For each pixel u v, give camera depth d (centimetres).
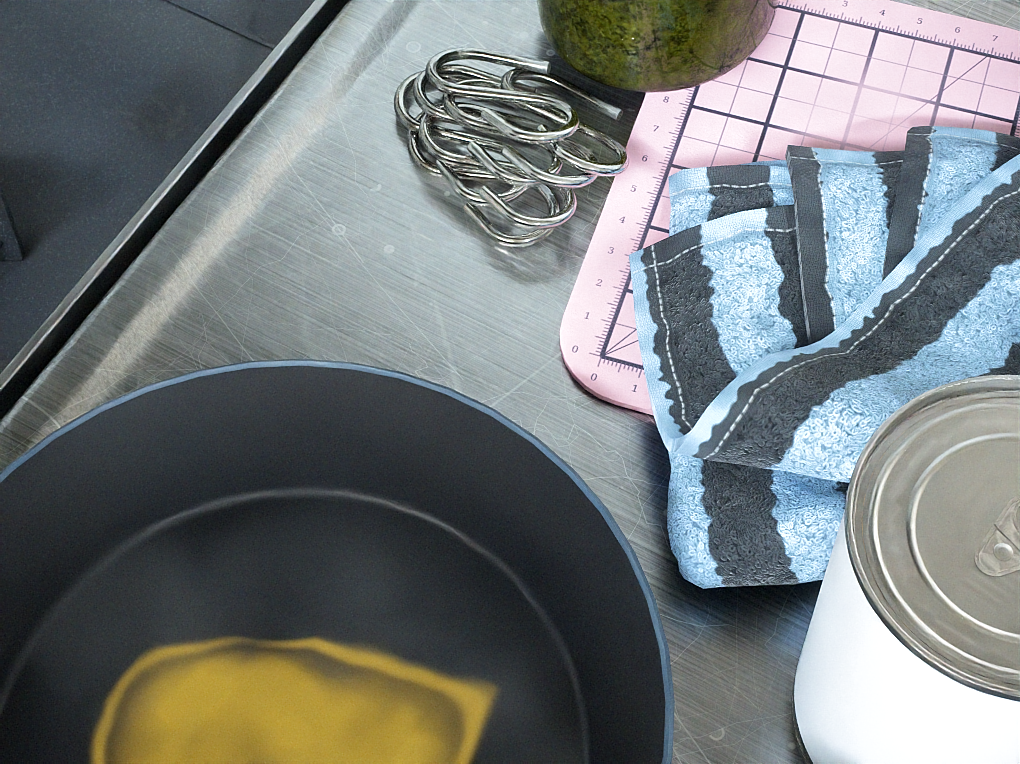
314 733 52.5
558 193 62.6
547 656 53.8
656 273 59.5
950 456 45.1
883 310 56.0
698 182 61.1
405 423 54.6
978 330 55.1
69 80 70.5
